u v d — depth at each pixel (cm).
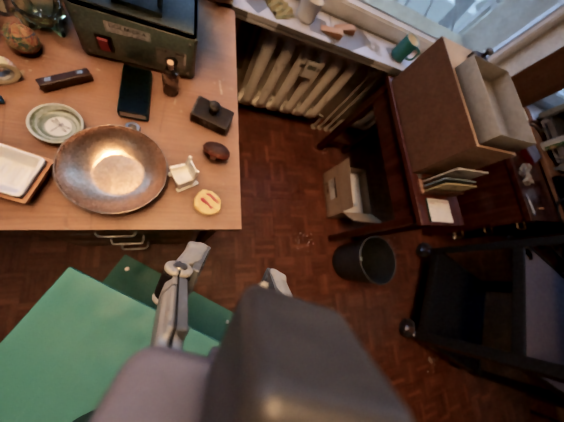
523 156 155.4
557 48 117.4
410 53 112.7
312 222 158.1
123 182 54.5
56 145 51.3
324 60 116.3
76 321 46.8
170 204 57.6
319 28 98.9
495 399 183.7
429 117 97.2
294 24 93.2
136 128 58.6
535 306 119.1
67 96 54.6
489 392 183.0
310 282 146.2
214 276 124.8
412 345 165.0
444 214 104.0
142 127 59.6
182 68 64.1
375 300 162.3
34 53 53.0
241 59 128.4
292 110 151.8
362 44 108.6
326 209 164.8
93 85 57.5
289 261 144.2
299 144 170.9
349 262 139.1
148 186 55.8
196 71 70.0
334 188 157.9
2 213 45.1
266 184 151.5
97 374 46.0
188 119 65.1
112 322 48.9
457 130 87.2
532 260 129.5
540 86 143.5
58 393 43.3
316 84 133.4
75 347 45.7
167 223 56.2
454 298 166.1
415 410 152.6
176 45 57.5
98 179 52.7
